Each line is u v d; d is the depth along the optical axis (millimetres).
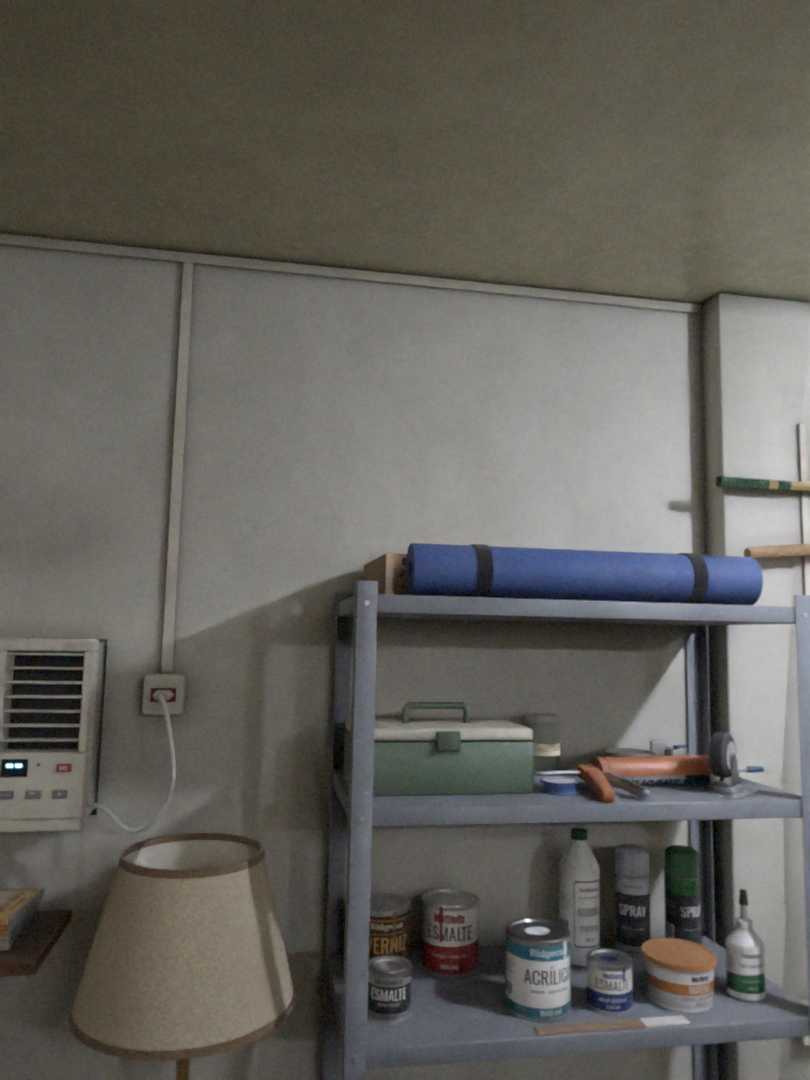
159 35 1003
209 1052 1090
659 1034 1221
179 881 1154
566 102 1113
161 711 1446
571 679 1629
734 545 1644
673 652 1675
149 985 1106
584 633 1644
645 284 1676
